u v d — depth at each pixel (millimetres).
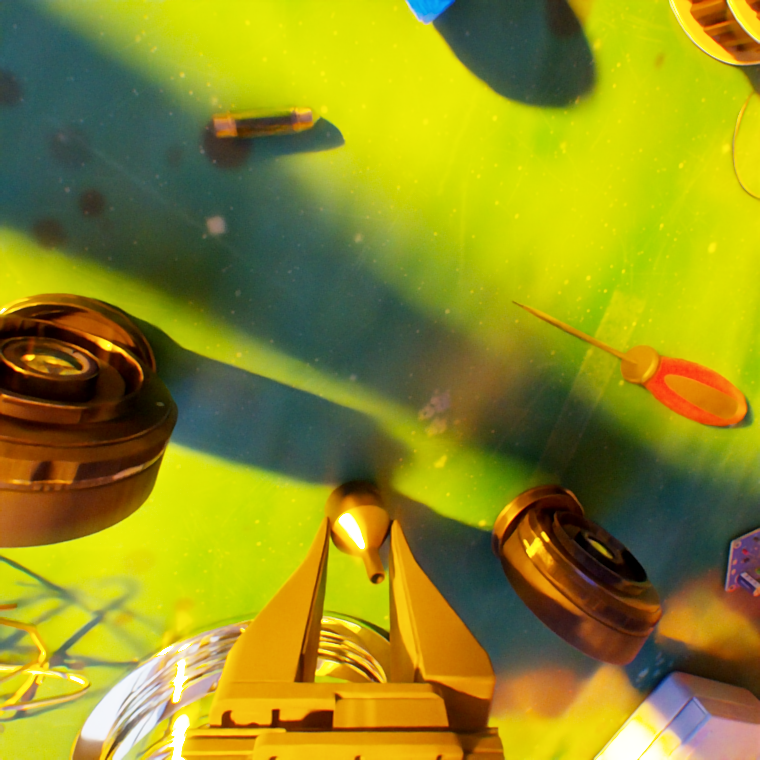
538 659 307
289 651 141
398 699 131
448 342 205
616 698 353
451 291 197
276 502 209
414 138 171
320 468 209
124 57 140
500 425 229
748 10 166
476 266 196
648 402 253
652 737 349
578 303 217
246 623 222
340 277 181
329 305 184
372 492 211
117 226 155
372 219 177
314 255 176
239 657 138
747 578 329
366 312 189
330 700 128
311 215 170
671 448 271
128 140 147
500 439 232
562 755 360
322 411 199
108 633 208
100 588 199
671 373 220
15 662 200
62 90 139
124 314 164
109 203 152
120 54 139
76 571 193
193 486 195
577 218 202
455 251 191
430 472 227
